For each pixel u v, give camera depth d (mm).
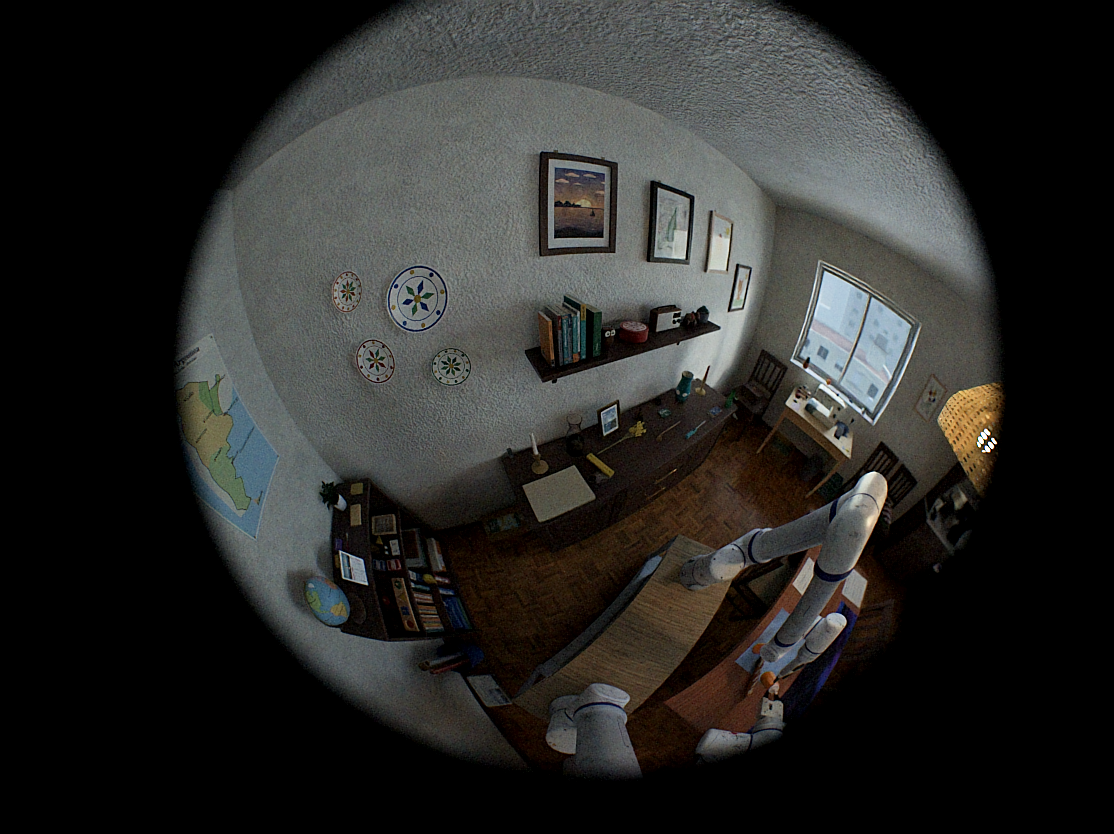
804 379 1680
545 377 760
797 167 466
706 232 1071
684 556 745
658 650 315
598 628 670
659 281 1088
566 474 1044
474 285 682
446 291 622
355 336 487
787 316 1736
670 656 270
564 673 223
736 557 502
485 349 822
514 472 1050
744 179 975
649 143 632
